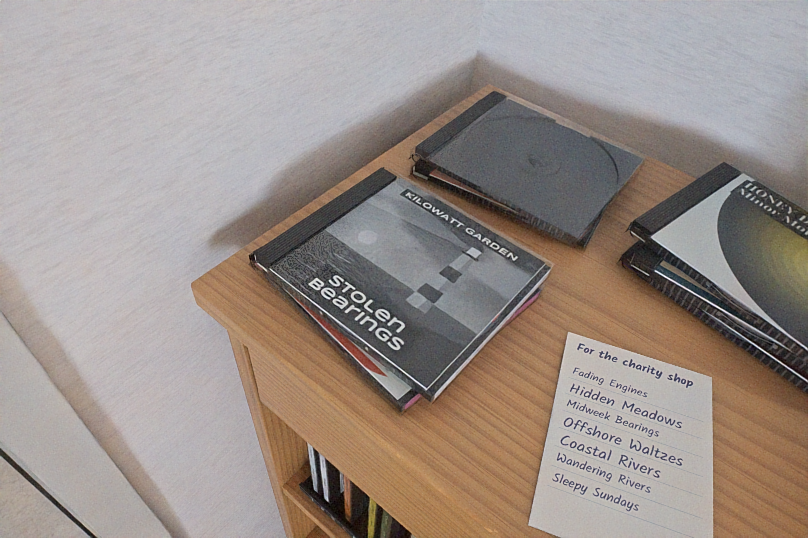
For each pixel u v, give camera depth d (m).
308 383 0.307
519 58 0.529
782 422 0.305
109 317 0.353
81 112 0.271
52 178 0.277
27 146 0.259
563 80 0.512
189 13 0.290
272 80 0.361
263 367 0.386
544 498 0.269
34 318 0.309
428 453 0.282
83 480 0.389
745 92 0.420
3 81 0.236
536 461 0.282
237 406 0.539
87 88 0.268
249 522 0.713
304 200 0.455
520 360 0.323
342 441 0.364
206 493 0.579
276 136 0.391
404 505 0.356
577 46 0.486
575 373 0.318
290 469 0.571
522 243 0.389
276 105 0.375
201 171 0.353
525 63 0.528
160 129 0.313
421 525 0.357
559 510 0.265
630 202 0.427
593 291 0.363
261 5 0.324
